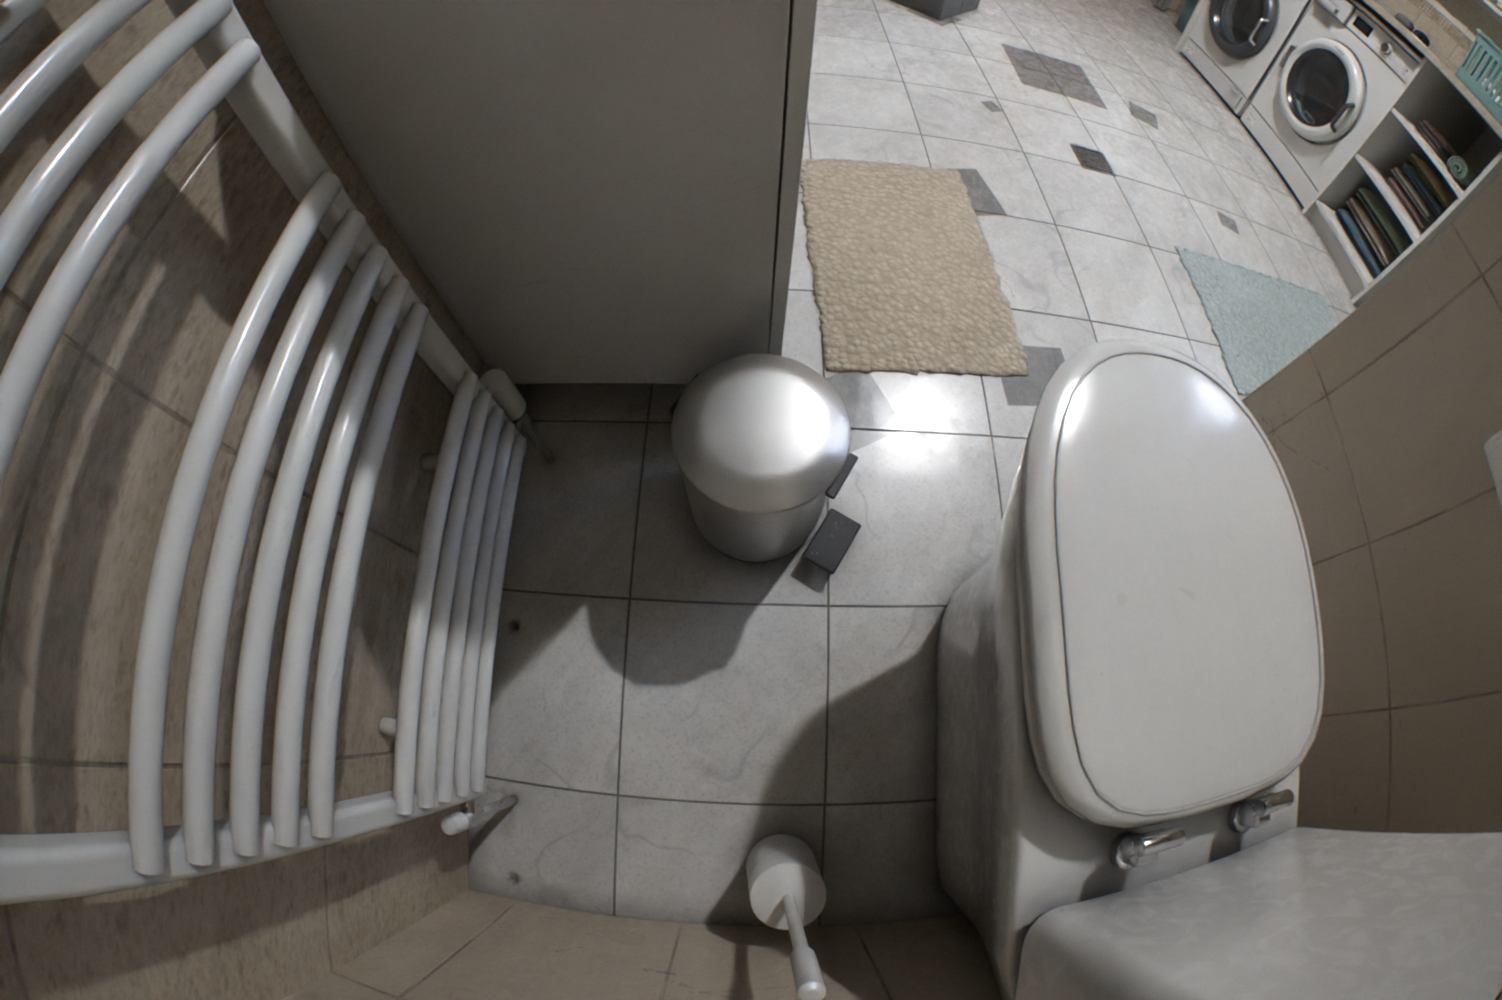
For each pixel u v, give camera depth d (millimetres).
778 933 634
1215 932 200
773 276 648
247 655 263
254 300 258
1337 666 523
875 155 1201
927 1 1508
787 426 620
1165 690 345
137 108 170
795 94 391
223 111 246
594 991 441
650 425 938
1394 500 444
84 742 169
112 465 215
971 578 752
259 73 208
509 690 784
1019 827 360
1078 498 404
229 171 274
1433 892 100
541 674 794
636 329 719
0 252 79
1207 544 385
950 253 1078
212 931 222
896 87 1332
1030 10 1684
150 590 192
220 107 242
